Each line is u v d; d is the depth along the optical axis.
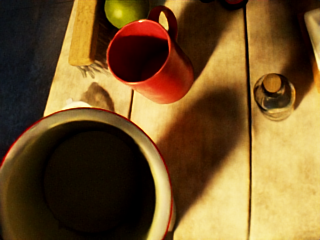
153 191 0.144
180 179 0.320
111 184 0.217
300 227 0.240
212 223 0.280
